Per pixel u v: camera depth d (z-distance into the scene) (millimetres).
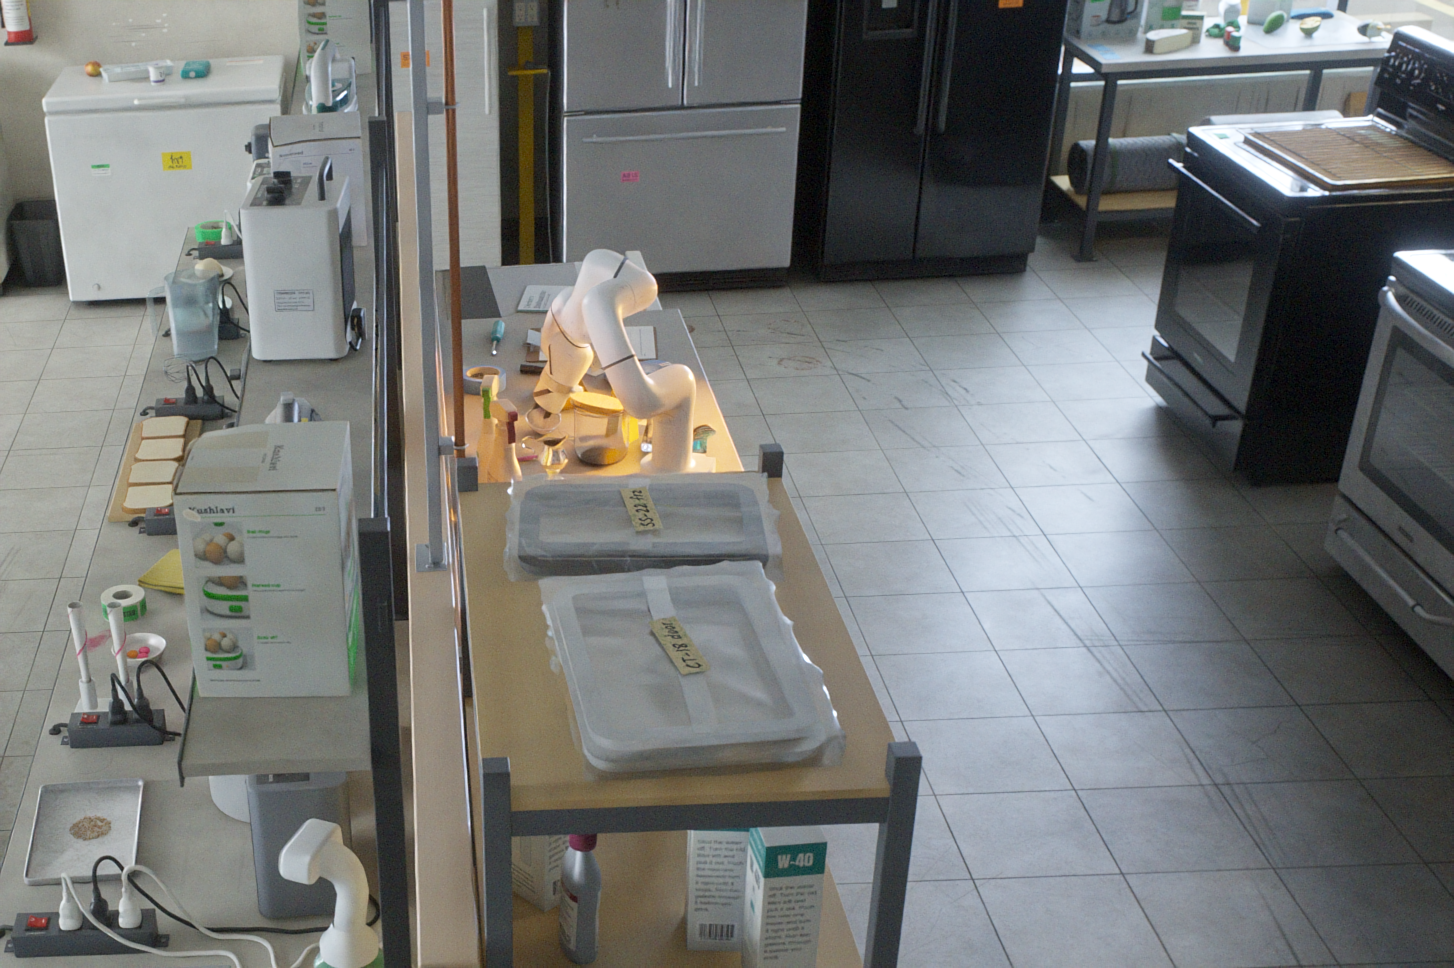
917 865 4180
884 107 7058
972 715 4695
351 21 4238
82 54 7808
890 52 6953
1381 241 5281
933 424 6238
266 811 2595
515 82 7837
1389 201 5221
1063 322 6965
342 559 1847
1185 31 7174
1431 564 4671
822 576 2339
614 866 2406
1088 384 6451
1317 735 4530
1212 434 5788
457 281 2619
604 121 7085
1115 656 4899
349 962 2429
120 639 3150
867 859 4210
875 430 6224
